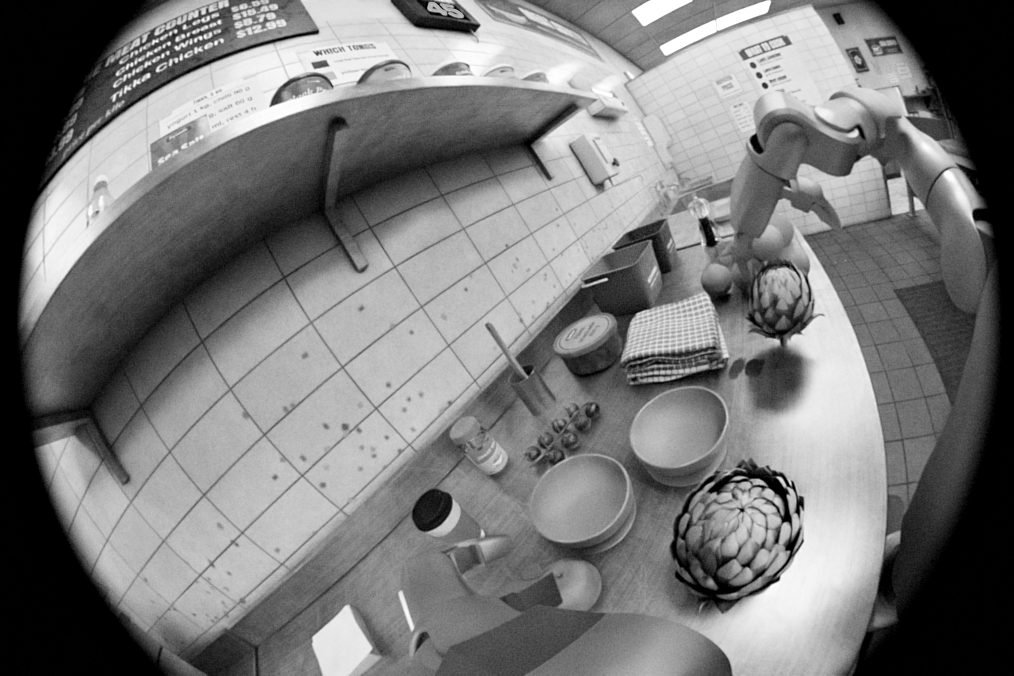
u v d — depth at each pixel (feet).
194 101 0.623
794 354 0.858
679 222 3.792
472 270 2.075
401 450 1.572
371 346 1.560
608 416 1.393
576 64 4.309
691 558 0.341
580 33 5.466
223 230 0.792
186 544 0.479
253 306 1.128
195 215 0.557
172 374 0.736
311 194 1.190
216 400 0.916
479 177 2.224
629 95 6.339
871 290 2.310
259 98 1.016
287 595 0.780
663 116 6.351
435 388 1.784
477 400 1.888
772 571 0.216
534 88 1.468
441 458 1.662
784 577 0.275
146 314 0.559
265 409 1.107
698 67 4.504
